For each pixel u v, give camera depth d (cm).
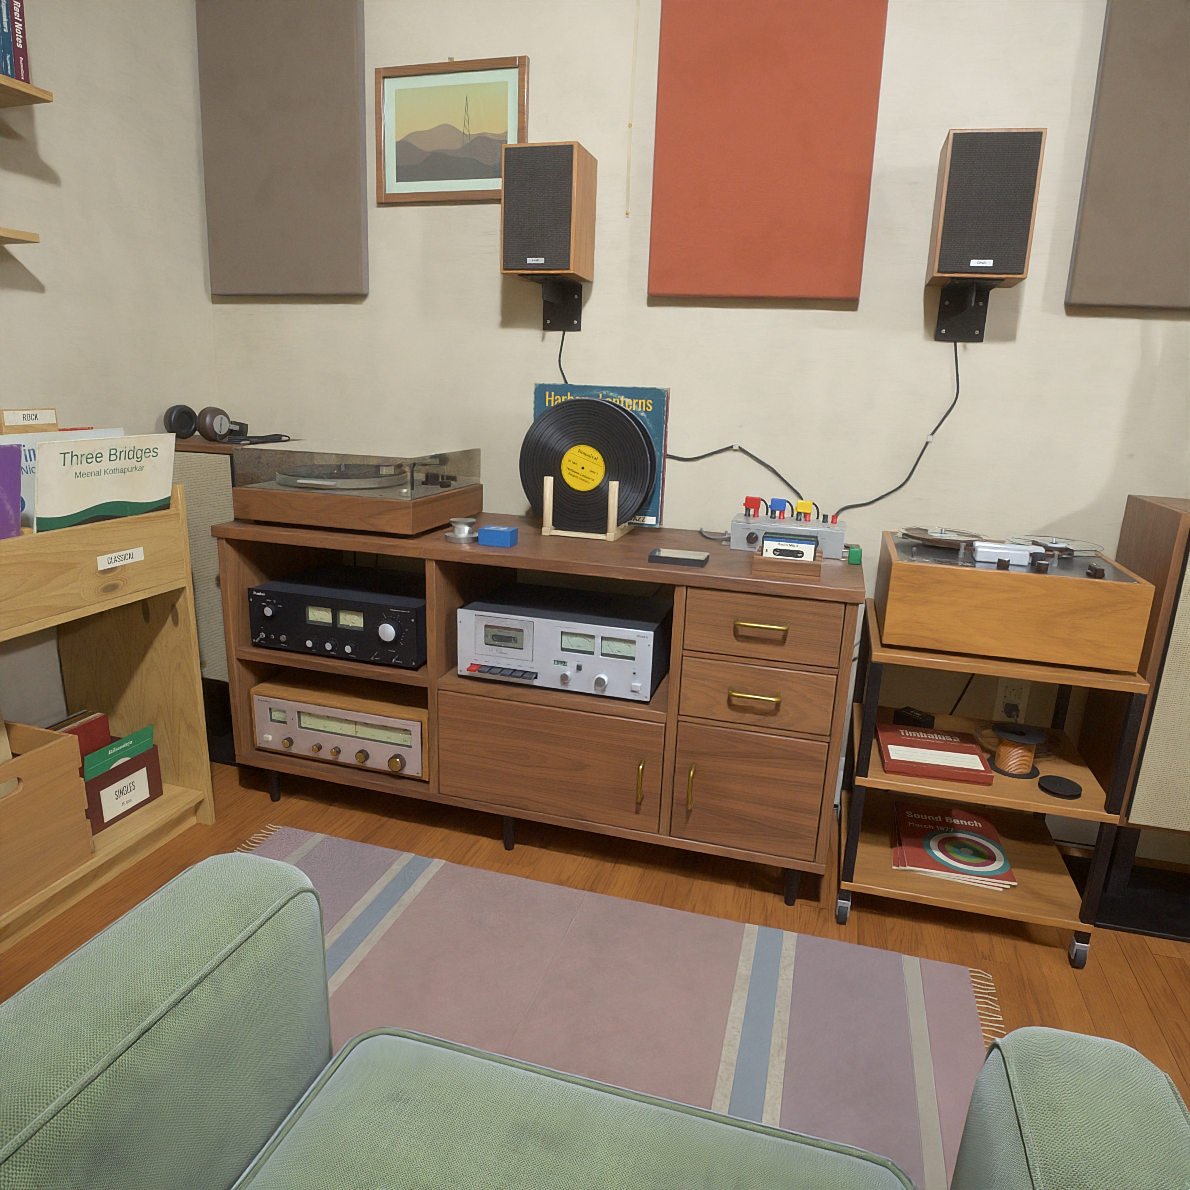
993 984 145.5
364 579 195.5
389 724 180.8
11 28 145.0
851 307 180.4
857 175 169.8
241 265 214.9
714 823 162.1
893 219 173.9
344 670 178.9
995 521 182.4
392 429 218.8
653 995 140.3
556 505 182.0
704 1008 137.7
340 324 215.9
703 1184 62.6
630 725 162.2
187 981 60.0
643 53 179.8
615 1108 70.2
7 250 167.0
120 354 198.0
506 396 207.7
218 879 70.5
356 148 198.6
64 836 150.8
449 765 176.6
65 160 177.1
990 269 154.2
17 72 147.3
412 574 202.3
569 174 171.8
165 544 166.0
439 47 191.7
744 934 157.2
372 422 220.0
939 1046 130.6
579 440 177.0
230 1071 63.0
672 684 157.7
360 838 185.7
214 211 213.4
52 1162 47.4
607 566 154.9
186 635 176.2
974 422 178.8
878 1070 125.6
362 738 184.9
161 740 185.7
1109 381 169.5
